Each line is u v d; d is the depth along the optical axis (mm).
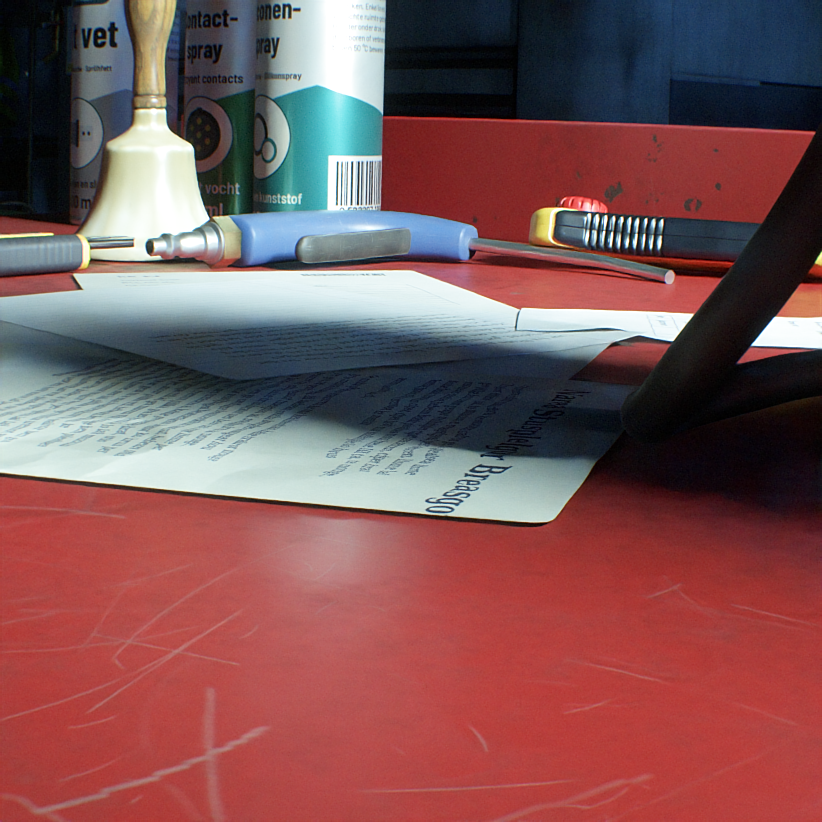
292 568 245
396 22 4549
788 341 508
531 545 261
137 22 741
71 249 675
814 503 294
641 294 647
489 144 915
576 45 4082
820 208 276
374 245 731
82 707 184
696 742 178
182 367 424
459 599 231
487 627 219
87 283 632
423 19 4460
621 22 4065
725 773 169
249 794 161
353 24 796
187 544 257
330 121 800
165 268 710
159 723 180
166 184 746
